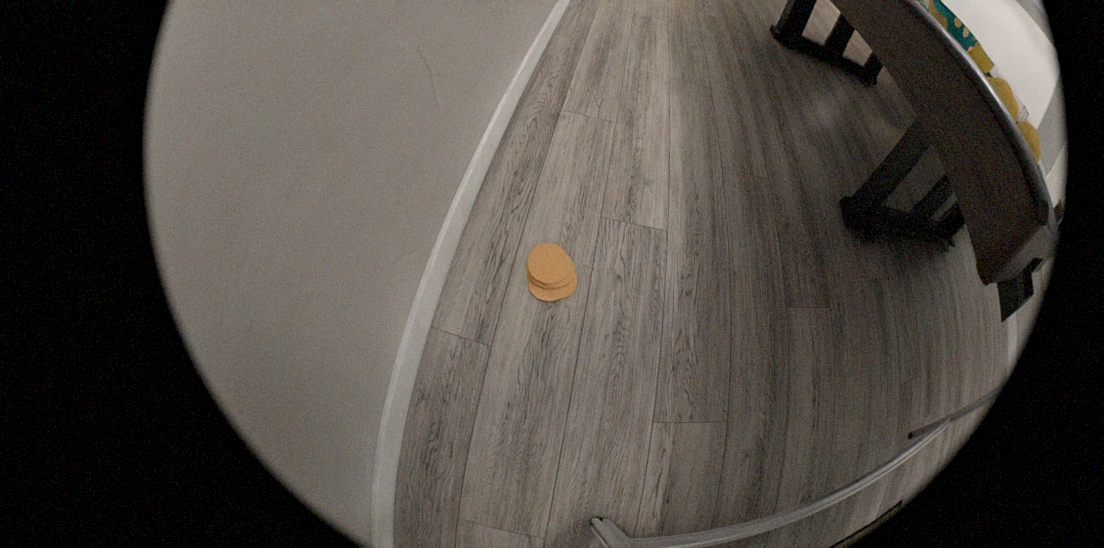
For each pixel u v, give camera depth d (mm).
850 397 654
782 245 994
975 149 393
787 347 768
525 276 799
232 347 111
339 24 260
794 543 295
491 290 757
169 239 59
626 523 418
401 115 451
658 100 1328
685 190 1067
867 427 568
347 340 339
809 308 856
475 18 633
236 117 147
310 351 247
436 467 437
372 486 281
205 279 99
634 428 598
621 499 467
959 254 1119
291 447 131
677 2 2023
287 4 176
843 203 1130
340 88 294
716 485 498
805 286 906
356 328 368
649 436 587
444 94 591
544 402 610
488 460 487
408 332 543
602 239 907
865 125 1625
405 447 447
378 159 409
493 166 988
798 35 1975
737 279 893
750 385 691
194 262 89
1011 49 799
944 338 772
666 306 813
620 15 1739
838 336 797
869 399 640
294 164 237
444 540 282
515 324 717
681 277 873
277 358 180
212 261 114
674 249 925
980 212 352
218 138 127
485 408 571
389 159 440
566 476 495
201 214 106
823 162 1307
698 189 1080
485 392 596
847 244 1040
